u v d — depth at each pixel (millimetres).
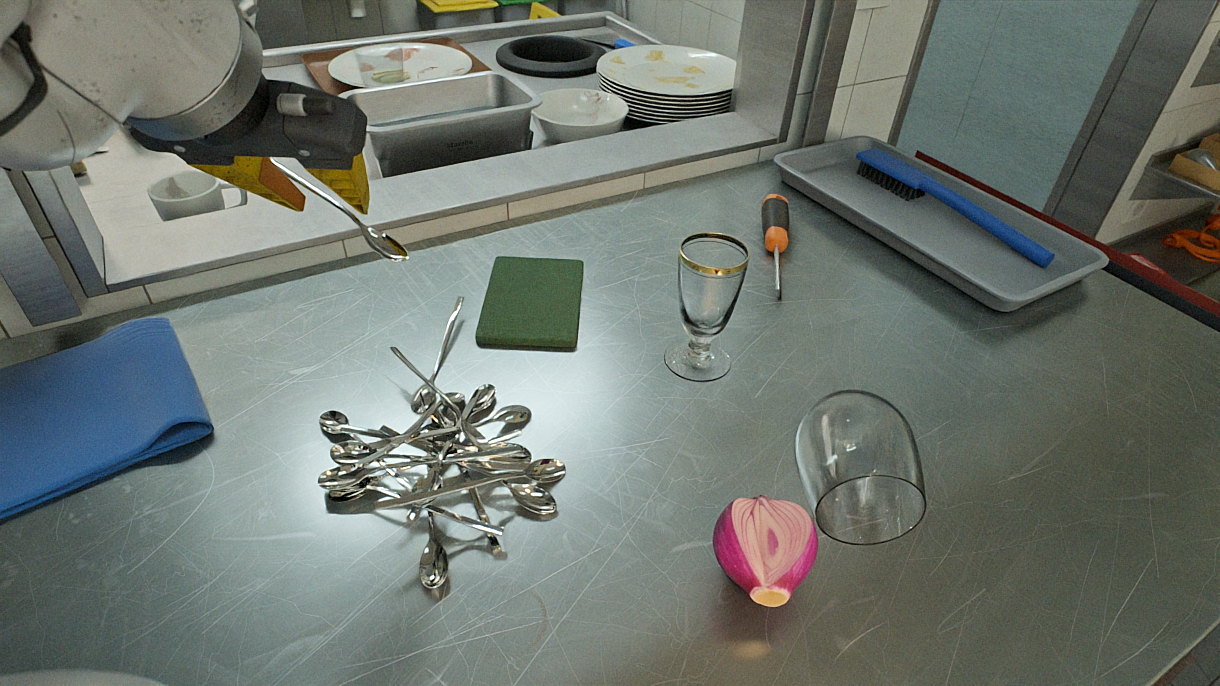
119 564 494
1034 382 691
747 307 765
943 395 671
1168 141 1734
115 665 440
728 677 454
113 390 616
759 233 888
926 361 709
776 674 456
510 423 617
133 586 482
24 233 606
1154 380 702
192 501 538
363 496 550
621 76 1230
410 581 496
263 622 467
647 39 1525
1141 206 1862
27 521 517
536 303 738
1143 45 1588
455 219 853
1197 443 636
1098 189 1768
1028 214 897
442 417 611
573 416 627
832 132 1099
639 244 854
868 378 685
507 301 738
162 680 434
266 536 518
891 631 483
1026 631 487
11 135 244
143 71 289
